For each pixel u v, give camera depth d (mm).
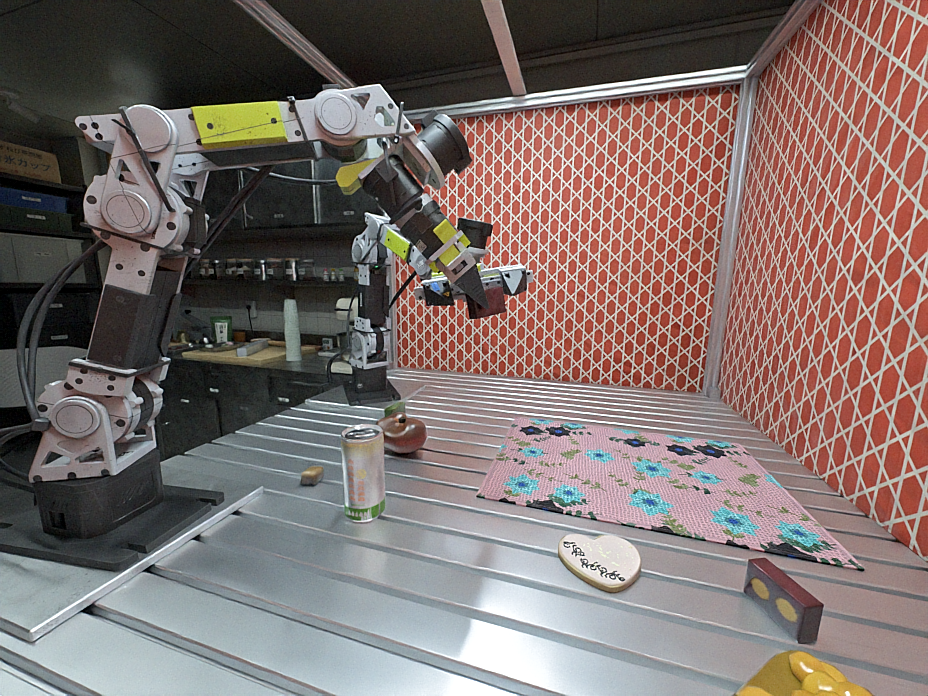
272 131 381
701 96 947
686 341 1048
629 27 1558
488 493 520
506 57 872
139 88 2108
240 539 423
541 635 320
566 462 615
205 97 2199
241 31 1618
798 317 666
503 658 292
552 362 1168
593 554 396
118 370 381
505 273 577
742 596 361
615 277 1075
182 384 1996
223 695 263
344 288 2277
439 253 411
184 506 450
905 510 433
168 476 537
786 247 719
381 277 901
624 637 311
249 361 1849
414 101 1958
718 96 936
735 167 926
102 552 371
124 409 395
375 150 469
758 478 572
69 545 380
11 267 2508
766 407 756
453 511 482
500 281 594
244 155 408
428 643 303
